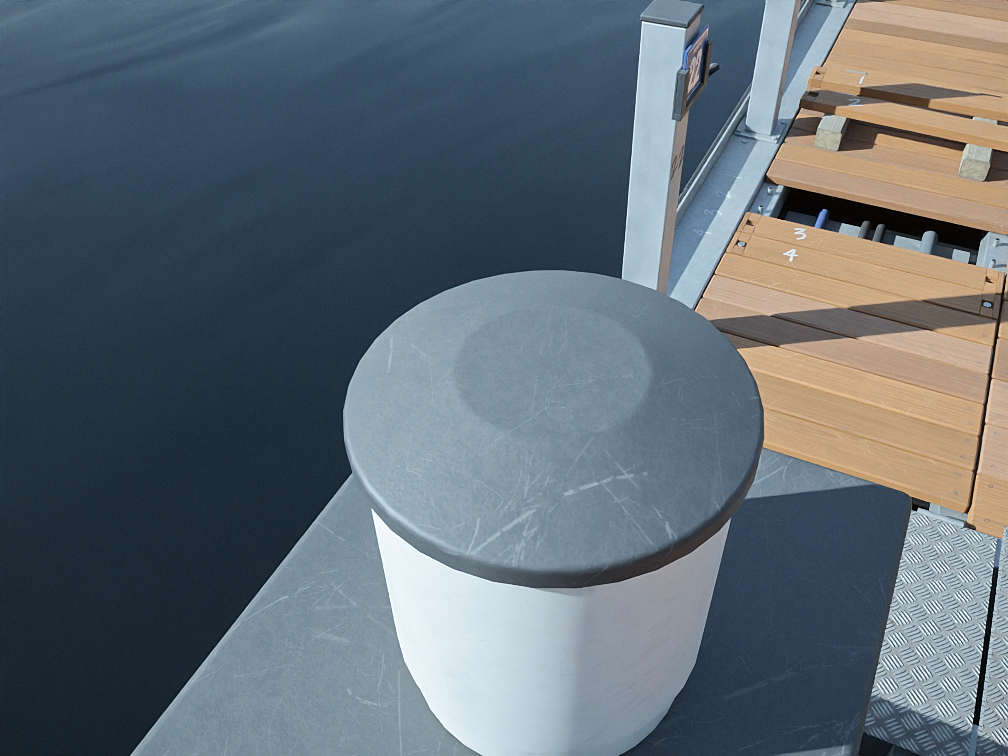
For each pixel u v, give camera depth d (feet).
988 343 6.604
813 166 8.438
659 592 0.874
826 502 1.430
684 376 0.913
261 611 1.318
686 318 1.005
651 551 0.795
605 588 0.832
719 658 1.242
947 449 5.872
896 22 10.701
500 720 1.028
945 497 5.595
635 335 0.944
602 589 0.832
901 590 5.101
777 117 8.833
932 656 4.802
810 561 1.351
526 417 0.860
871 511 1.414
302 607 1.321
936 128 8.313
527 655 0.912
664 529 0.805
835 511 1.416
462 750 1.160
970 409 6.124
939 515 5.441
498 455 0.839
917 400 6.200
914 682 4.700
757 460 0.869
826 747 1.148
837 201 9.191
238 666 1.255
